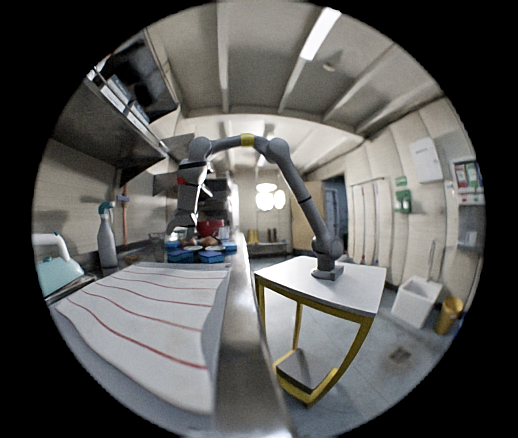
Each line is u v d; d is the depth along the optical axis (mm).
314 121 1373
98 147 203
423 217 816
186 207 383
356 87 644
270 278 448
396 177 1170
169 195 1057
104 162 307
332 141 2037
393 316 760
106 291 151
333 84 792
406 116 646
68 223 143
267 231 3773
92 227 280
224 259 525
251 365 94
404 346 334
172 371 61
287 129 1818
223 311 192
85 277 159
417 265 863
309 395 284
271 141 356
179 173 327
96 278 191
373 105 875
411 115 558
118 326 87
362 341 184
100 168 294
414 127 610
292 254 3715
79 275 134
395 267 1227
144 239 670
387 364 292
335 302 262
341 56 388
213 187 1999
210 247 666
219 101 1145
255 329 156
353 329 857
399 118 714
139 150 354
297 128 1772
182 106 995
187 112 1165
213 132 1789
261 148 392
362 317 202
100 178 307
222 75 686
